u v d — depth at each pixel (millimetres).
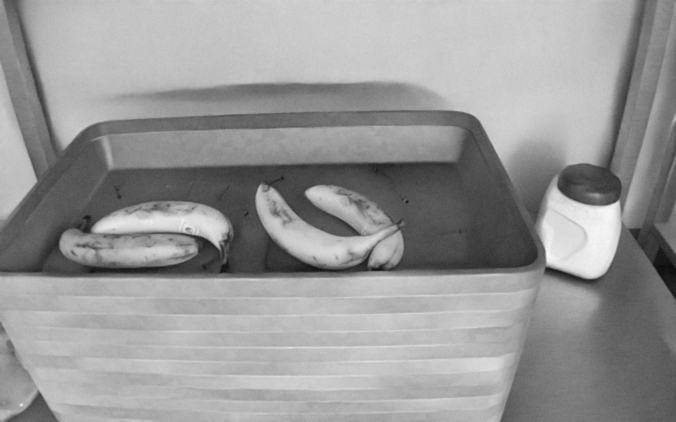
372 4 913
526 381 747
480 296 481
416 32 940
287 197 717
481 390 559
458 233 640
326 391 558
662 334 803
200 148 781
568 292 899
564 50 951
